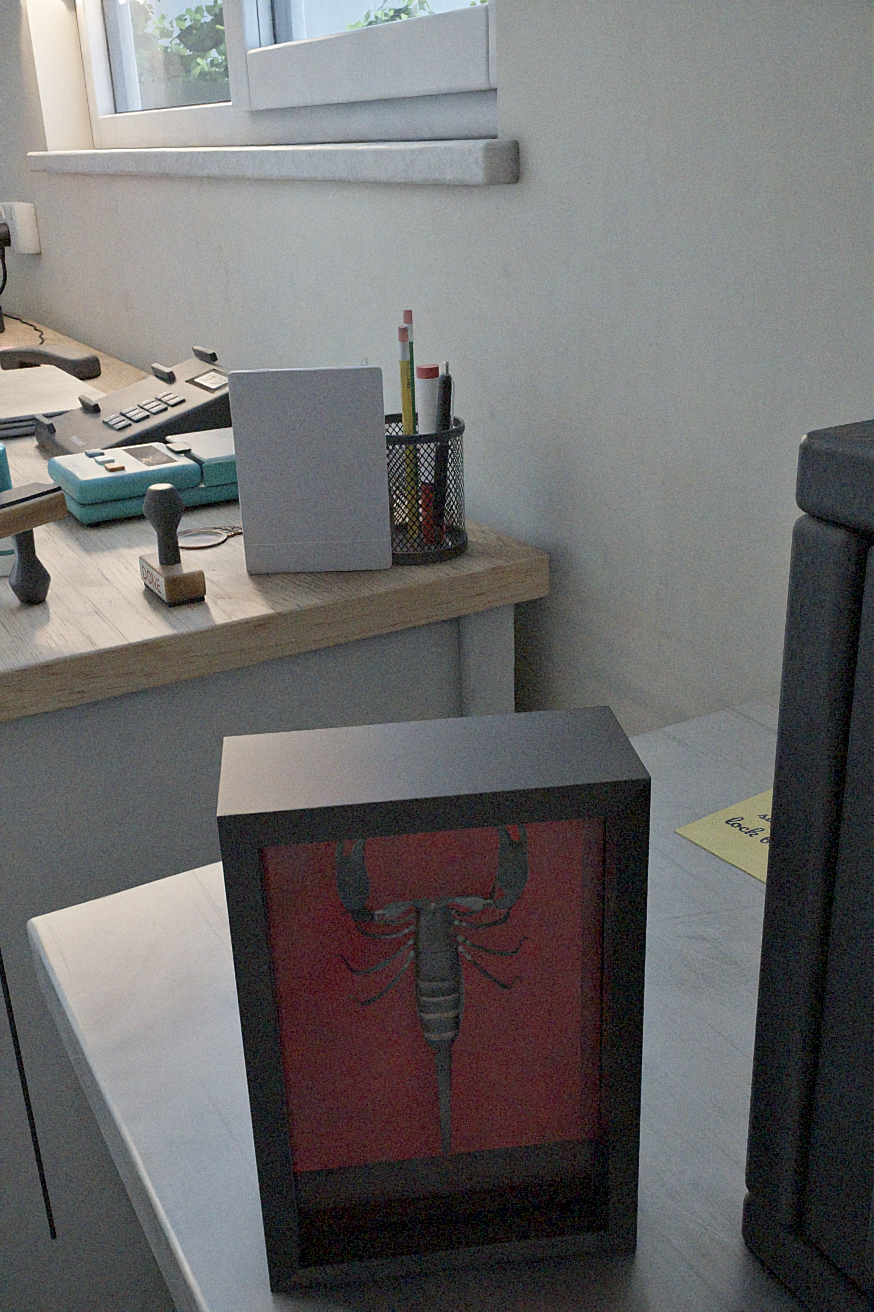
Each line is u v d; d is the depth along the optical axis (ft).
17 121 7.258
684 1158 1.369
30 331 7.277
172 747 2.929
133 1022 1.613
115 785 2.889
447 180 3.124
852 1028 1.054
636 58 2.570
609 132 2.693
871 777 0.972
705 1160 1.365
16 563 2.876
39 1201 3.151
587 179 2.792
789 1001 1.109
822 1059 1.097
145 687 2.712
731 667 2.717
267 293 4.546
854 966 1.035
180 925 1.809
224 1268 1.258
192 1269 1.258
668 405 2.713
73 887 2.920
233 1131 1.430
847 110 2.139
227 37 4.801
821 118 2.191
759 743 2.275
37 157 6.639
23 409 4.689
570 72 2.765
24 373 5.442
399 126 3.954
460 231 3.303
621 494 2.931
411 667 3.187
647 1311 1.195
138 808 2.936
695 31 2.410
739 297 2.456
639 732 3.075
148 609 2.854
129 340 6.228
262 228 4.458
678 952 1.708
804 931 1.072
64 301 7.214
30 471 4.117
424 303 3.553
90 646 2.654
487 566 3.056
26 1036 2.984
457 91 3.518
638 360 2.770
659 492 2.805
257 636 2.805
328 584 2.970
